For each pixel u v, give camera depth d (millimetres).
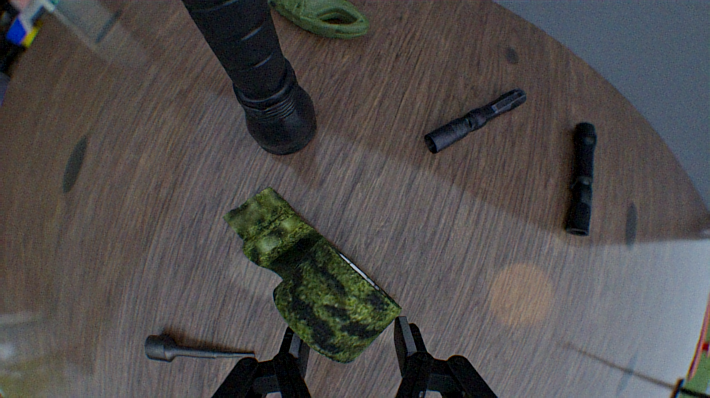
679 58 137
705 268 254
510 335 211
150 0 232
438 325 208
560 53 260
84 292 184
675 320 230
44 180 191
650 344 221
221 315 197
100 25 223
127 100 213
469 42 246
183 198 206
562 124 243
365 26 212
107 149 205
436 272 214
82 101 208
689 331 232
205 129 215
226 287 200
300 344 133
